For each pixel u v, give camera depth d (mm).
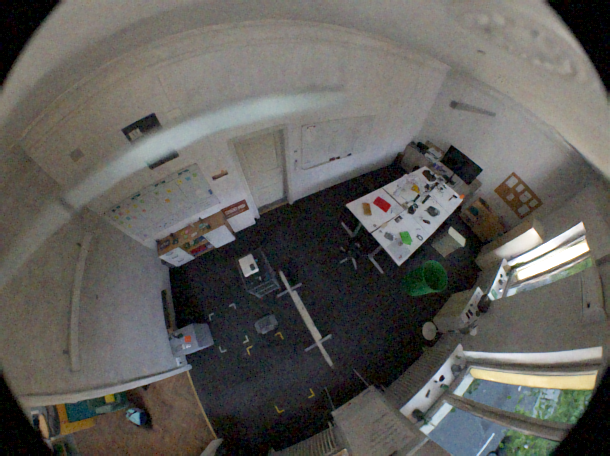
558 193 1334
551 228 1416
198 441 1342
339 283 3094
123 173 342
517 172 2185
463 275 3060
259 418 1751
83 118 736
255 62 1419
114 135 1116
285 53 1461
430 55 1768
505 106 1780
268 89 1783
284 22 1045
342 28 1264
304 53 1541
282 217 3950
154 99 1156
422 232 2900
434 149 4037
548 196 1590
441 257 3349
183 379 1972
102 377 696
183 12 384
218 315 2702
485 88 1957
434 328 2469
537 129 1344
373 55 1839
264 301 2893
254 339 2511
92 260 1255
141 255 2351
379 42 1610
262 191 3524
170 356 1858
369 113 2923
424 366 1800
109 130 1038
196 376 2044
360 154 3951
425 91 2936
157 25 404
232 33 1013
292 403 1929
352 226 3824
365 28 1143
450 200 3438
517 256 2087
